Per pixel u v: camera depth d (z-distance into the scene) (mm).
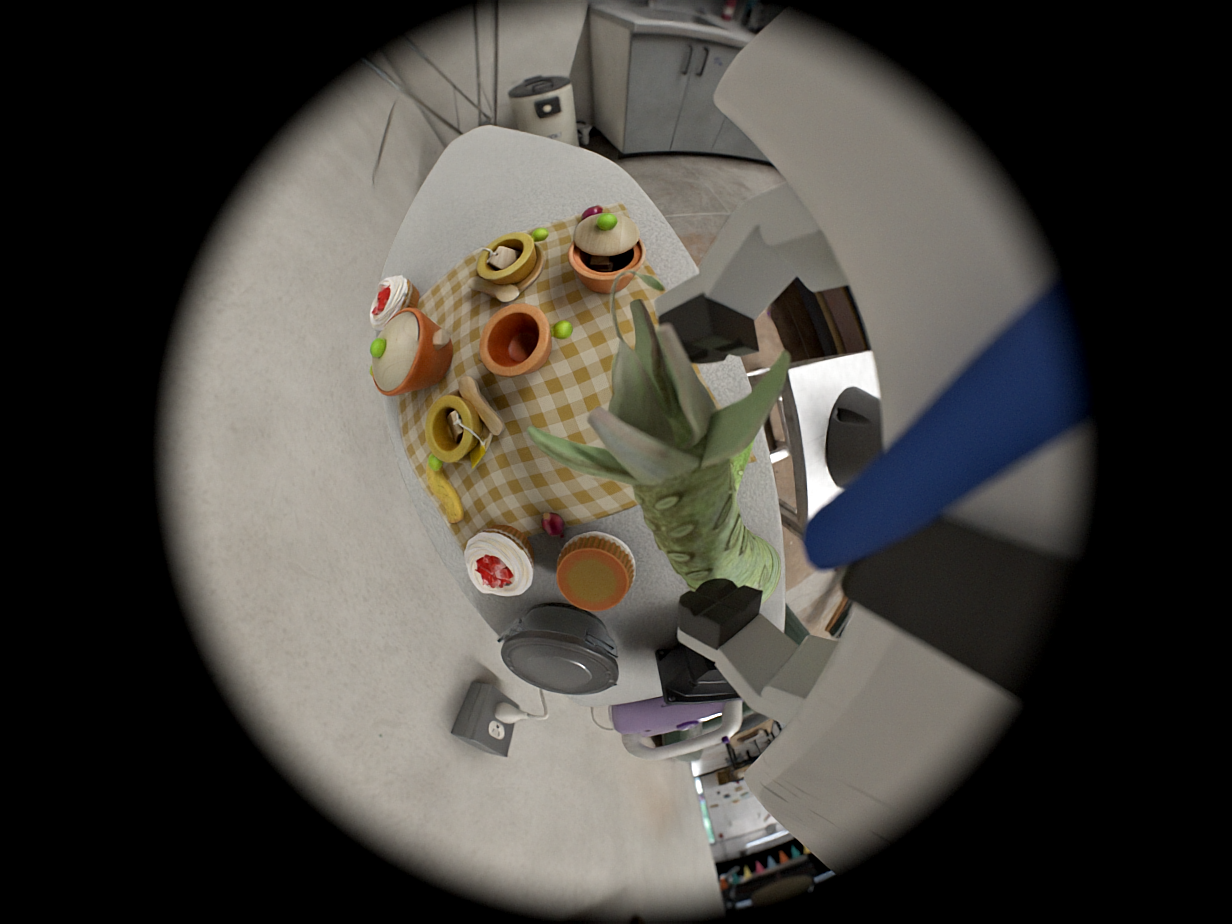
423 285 185
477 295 196
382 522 240
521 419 217
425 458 217
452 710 151
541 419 218
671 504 61
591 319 208
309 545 93
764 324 1058
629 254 170
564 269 198
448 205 161
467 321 200
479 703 184
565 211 184
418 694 126
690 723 243
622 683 282
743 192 893
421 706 115
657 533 70
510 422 217
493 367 171
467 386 192
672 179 876
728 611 52
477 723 145
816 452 440
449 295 192
